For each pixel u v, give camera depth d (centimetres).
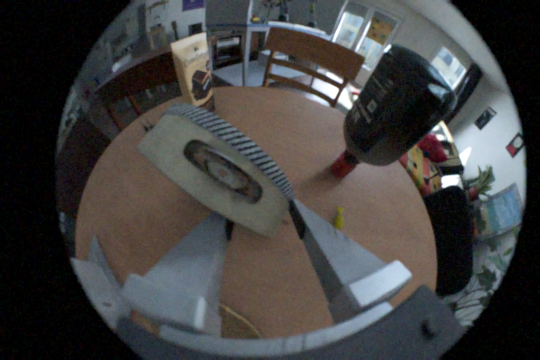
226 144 6.2
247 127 26.0
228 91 31.0
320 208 21.3
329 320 12.8
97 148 18.2
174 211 15.8
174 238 14.1
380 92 9.8
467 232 20.2
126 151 16.6
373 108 11.1
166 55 41.7
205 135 5.8
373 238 20.6
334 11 86.9
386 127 10.9
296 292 14.7
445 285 18.1
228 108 27.7
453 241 25.2
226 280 13.6
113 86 31.4
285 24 74.6
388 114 10.0
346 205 22.6
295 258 17.0
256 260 15.9
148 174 16.7
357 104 13.8
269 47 41.7
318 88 194.8
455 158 91.2
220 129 6.0
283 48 41.8
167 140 5.0
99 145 19.1
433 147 102.3
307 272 16.3
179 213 15.9
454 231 26.5
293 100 33.9
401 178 30.0
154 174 17.1
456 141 133.4
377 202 24.4
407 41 118.4
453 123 145.8
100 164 12.2
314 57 42.0
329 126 31.7
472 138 87.6
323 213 21.0
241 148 6.4
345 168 22.1
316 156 26.1
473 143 84.2
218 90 30.6
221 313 10.4
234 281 13.8
